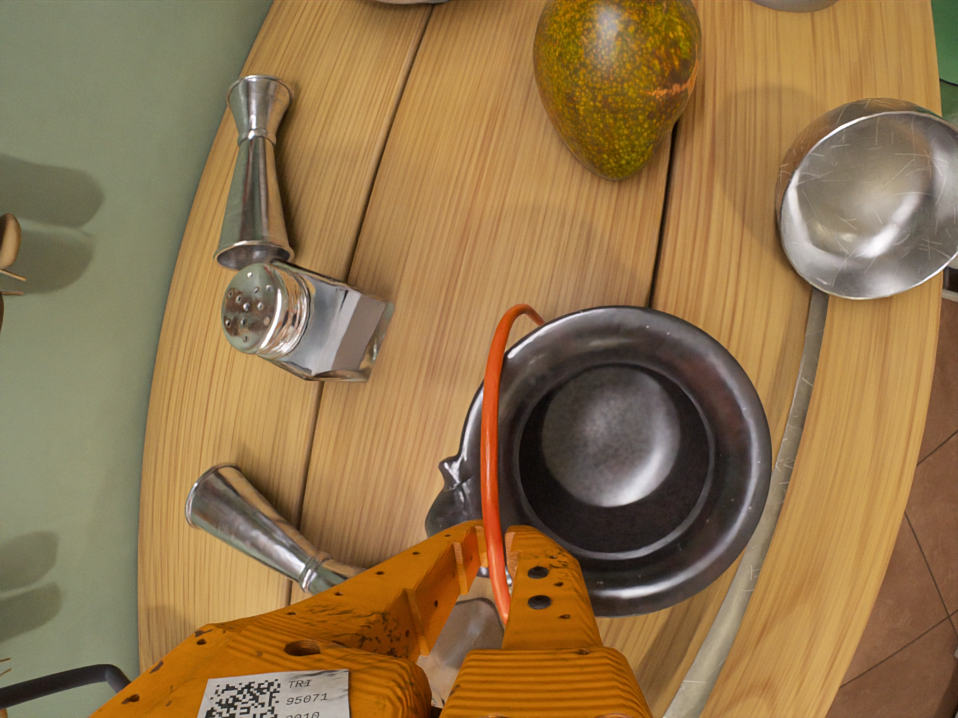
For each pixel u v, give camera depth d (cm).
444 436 22.7
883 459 16.9
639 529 17.6
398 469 23.3
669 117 16.7
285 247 23.3
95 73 19.1
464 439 12.5
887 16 17.1
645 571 11.4
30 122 16.7
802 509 17.9
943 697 71.4
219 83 27.9
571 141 18.8
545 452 20.6
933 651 73.9
